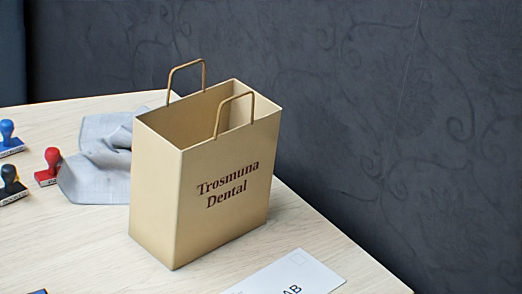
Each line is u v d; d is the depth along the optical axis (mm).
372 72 1655
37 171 1811
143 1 2180
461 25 1473
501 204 1506
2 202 1734
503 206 1504
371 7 1614
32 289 1579
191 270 1659
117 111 2036
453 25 1485
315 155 1840
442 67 1526
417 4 1532
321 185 1851
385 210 1725
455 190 1576
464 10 1460
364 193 1757
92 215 1749
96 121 1979
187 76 2120
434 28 1517
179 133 1683
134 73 2301
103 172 1841
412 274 1714
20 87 2716
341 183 1802
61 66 2601
